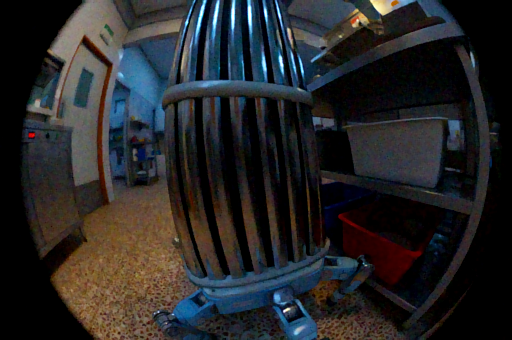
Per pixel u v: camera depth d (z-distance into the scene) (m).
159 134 4.043
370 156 0.396
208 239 0.255
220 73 0.242
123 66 1.603
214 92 0.230
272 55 0.262
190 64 0.220
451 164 0.341
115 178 3.173
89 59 0.589
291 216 0.306
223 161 0.252
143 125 2.790
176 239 0.494
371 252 0.364
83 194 0.845
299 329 0.160
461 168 0.267
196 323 0.182
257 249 0.285
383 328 0.150
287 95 0.273
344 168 0.639
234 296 0.251
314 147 0.335
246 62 0.268
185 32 0.220
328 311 0.338
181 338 0.138
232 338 0.250
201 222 0.251
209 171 0.246
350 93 0.566
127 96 2.118
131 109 2.300
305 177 0.316
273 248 0.297
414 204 0.511
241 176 0.263
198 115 0.254
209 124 0.239
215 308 0.234
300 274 0.306
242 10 0.246
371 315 0.240
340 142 0.643
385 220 0.622
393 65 0.261
